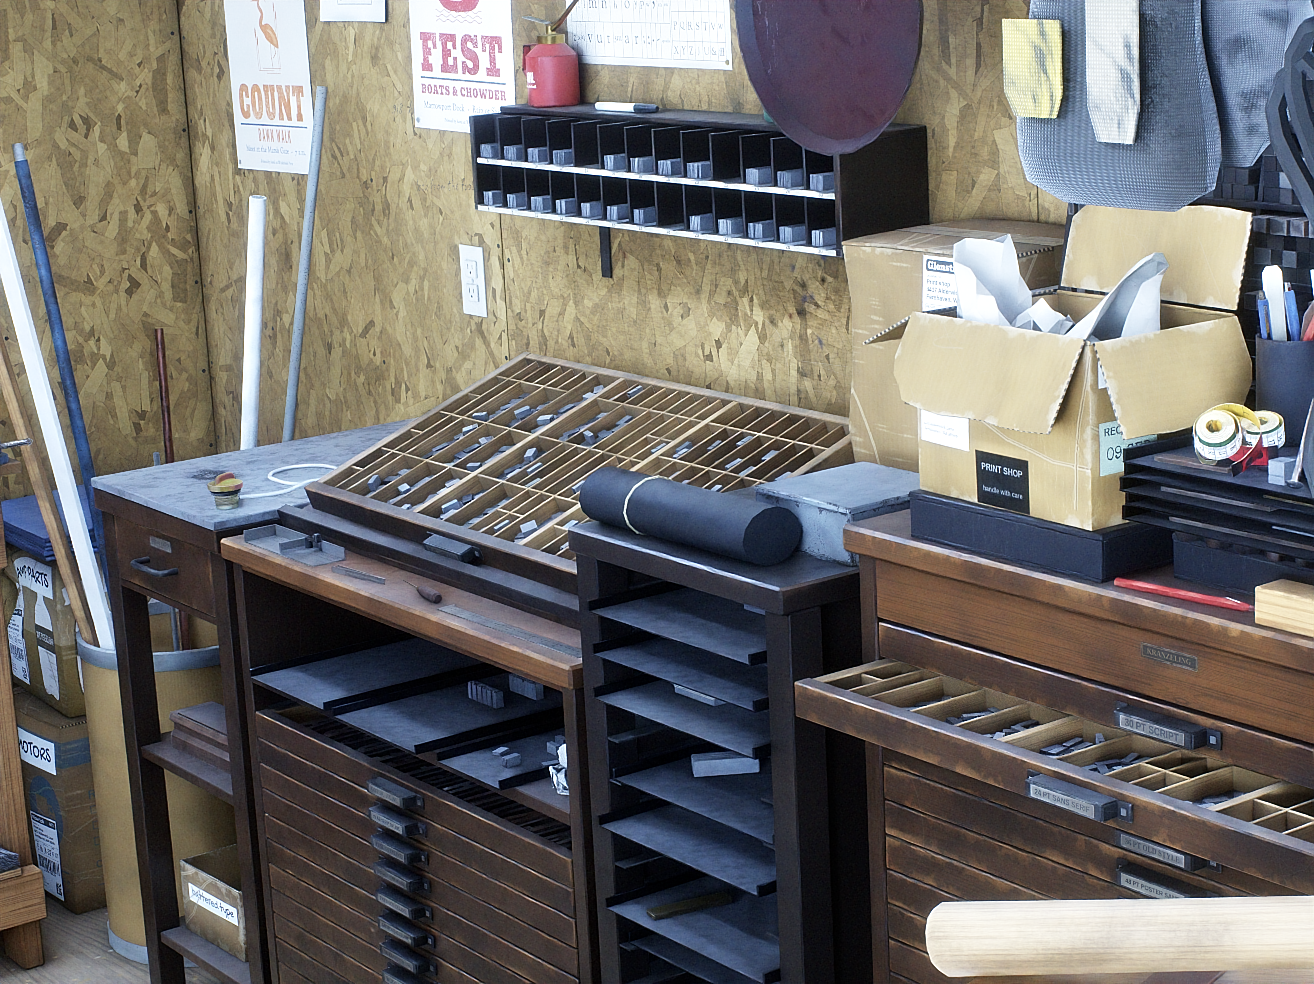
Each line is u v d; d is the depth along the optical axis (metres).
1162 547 2.526
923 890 2.774
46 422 4.294
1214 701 2.385
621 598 3.066
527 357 4.014
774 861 2.957
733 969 2.930
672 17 3.754
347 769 3.650
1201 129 1.574
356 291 4.640
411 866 3.547
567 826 3.351
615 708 3.095
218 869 4.351
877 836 2.822
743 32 3.061
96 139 4.958
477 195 3.982
